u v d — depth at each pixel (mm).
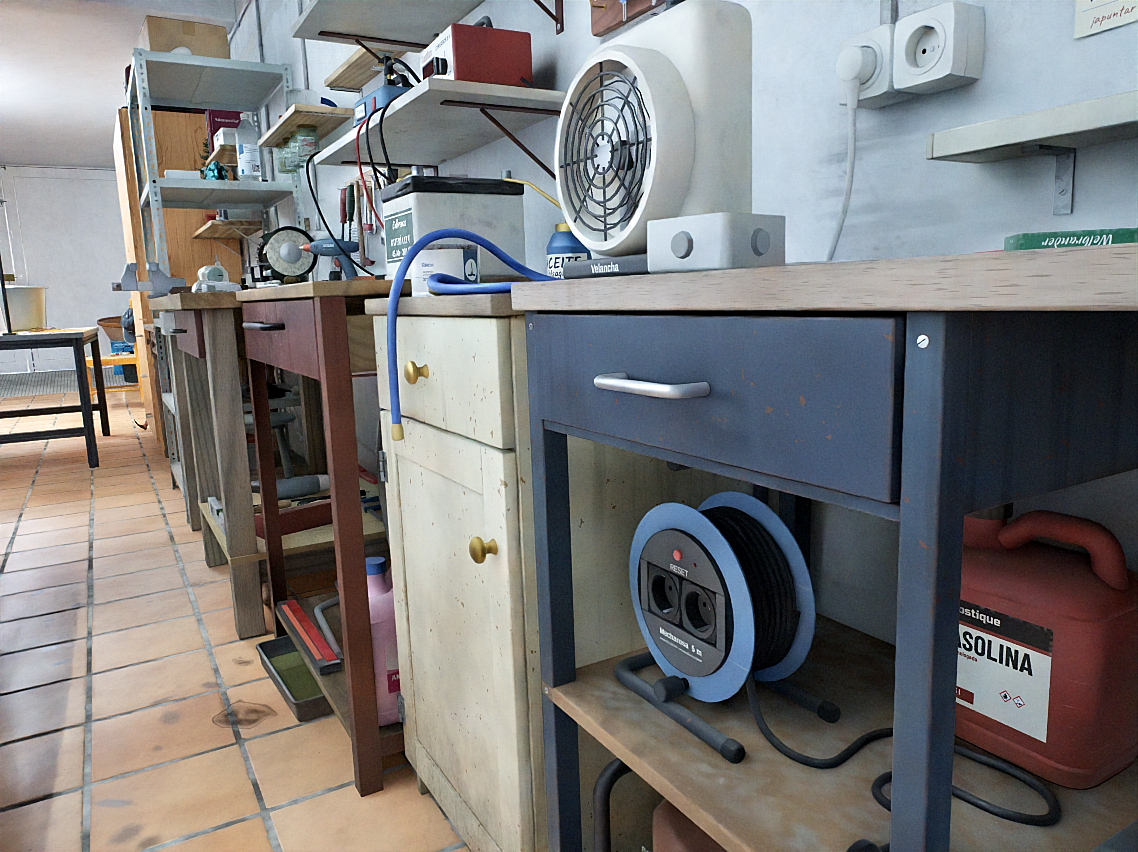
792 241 1053
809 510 1053
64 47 5102
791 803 671
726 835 640
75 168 9320
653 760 739
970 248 842
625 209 763
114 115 6949
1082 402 528
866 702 828
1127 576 678
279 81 3379
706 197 705
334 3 1710
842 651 945
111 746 1587
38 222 9210
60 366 9475
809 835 631
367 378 2822
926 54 826
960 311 431
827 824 643
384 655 1420
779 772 714
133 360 6869
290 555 2132
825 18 968
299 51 3132
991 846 612
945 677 464
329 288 1263
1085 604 647
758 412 546
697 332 592
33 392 8491
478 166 1851
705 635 778
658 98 677
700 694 806
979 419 473
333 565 2194
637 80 744
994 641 708
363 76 2369
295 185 3252
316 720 1662
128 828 1336
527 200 1666
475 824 1115
